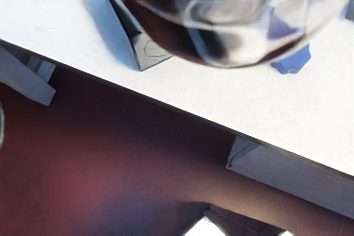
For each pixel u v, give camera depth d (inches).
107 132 49.12
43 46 13.70
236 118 13.03
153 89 13.30
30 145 49.04
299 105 13.06
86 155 48.62
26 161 48.67
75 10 13.93
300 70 13.30
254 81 13.26
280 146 12.82
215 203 47.11
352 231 46.10
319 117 12.97
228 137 48.62
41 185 48.05
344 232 46.10
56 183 48.05
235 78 13.30
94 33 13.74
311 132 12.88
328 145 12.78
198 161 48.14
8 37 13.79
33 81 42.75
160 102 13.34
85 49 13.64
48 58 13.68
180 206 47.15
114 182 47.90
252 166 34.01
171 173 47.93
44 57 13.77
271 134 12.90
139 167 48.17
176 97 13.22
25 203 47.67
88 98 50.03
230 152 44.21
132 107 49.66
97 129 49.22
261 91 13.19
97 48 13.63
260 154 26.74
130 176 47.99
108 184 47.87
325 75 13.24
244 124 12.99
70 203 47.54
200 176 47.78
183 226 46.69
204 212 44.60
